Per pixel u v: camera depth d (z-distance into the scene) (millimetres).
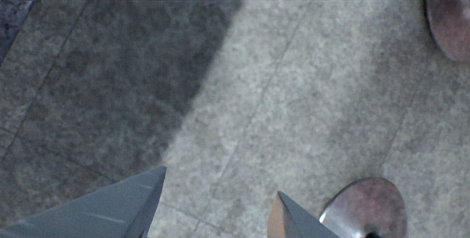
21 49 1384
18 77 1391
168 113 1617
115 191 120
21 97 1403
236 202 1785
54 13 1410
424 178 2225
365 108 1997
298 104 1843
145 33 1542
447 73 2194
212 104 1684
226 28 1665
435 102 2184
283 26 1765
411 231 2241
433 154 2229
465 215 2415
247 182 1793
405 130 2121
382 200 2077
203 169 1705
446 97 2214
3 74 1371
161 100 1599
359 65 1950
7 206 1427
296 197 1904
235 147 1749
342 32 1888
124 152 1568
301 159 1887
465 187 2379
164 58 1583
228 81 1698
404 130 2118
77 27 1446
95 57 1483
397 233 2155
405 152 2142
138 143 1585
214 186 1734
